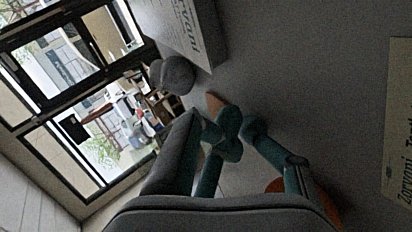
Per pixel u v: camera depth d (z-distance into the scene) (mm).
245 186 390
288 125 181
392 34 86
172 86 288
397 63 90
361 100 113
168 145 92
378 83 101
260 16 143
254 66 178
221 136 175
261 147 169
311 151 172
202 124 132
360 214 161
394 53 89
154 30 292
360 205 156
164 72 288
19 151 3481
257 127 203
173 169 72
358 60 103
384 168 122
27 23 2995
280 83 161
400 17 81
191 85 300
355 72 108
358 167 139
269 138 173
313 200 100
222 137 177
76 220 4350
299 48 129
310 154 175
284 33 133
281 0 122
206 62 203
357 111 118
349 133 131
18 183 3350
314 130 156
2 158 3331
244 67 191
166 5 213
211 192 160
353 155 137
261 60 166
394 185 122
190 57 231
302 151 183
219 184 607
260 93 191
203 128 132
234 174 412
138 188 4606
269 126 208
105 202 4565
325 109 137
